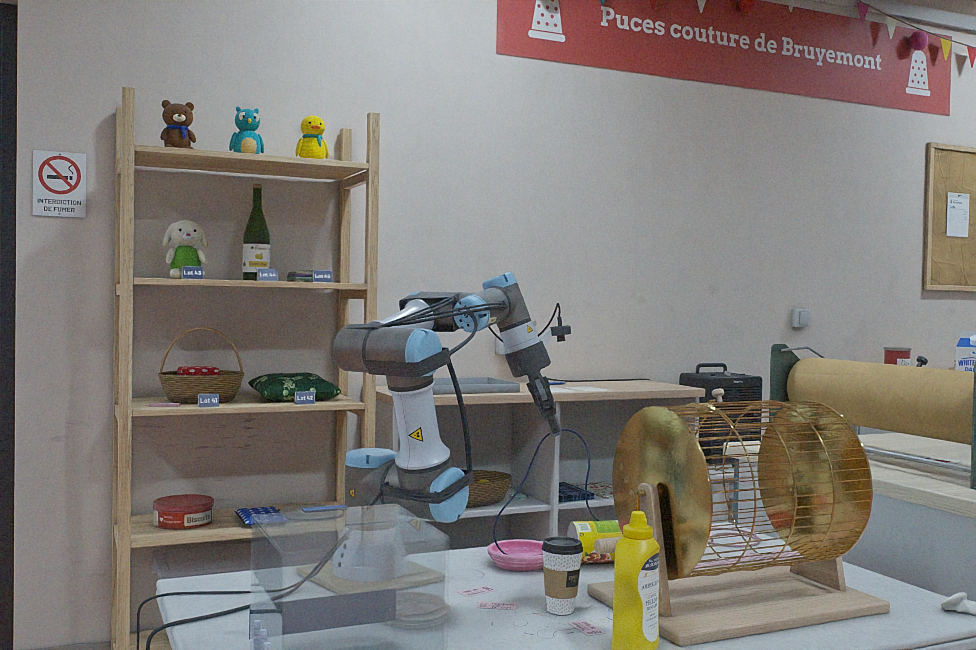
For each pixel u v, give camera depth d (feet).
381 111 11.010
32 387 9.570
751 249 13.327
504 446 11.763
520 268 11.824
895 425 6.216
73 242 9.687
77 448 9.762
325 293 10.799
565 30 11.972
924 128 14.660
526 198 11.829
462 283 11.502
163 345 10.083
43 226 9.567
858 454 4.846
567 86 12.023
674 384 11.990
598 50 12.181
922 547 5.509
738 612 4.637
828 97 13.815
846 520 4.917
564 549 4.682
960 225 14.965
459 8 11.377
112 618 9.825
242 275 10.405
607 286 12.360
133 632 9.979
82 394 9.766
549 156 11.946
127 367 8.824
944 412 5.787
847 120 13.999
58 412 9.677
